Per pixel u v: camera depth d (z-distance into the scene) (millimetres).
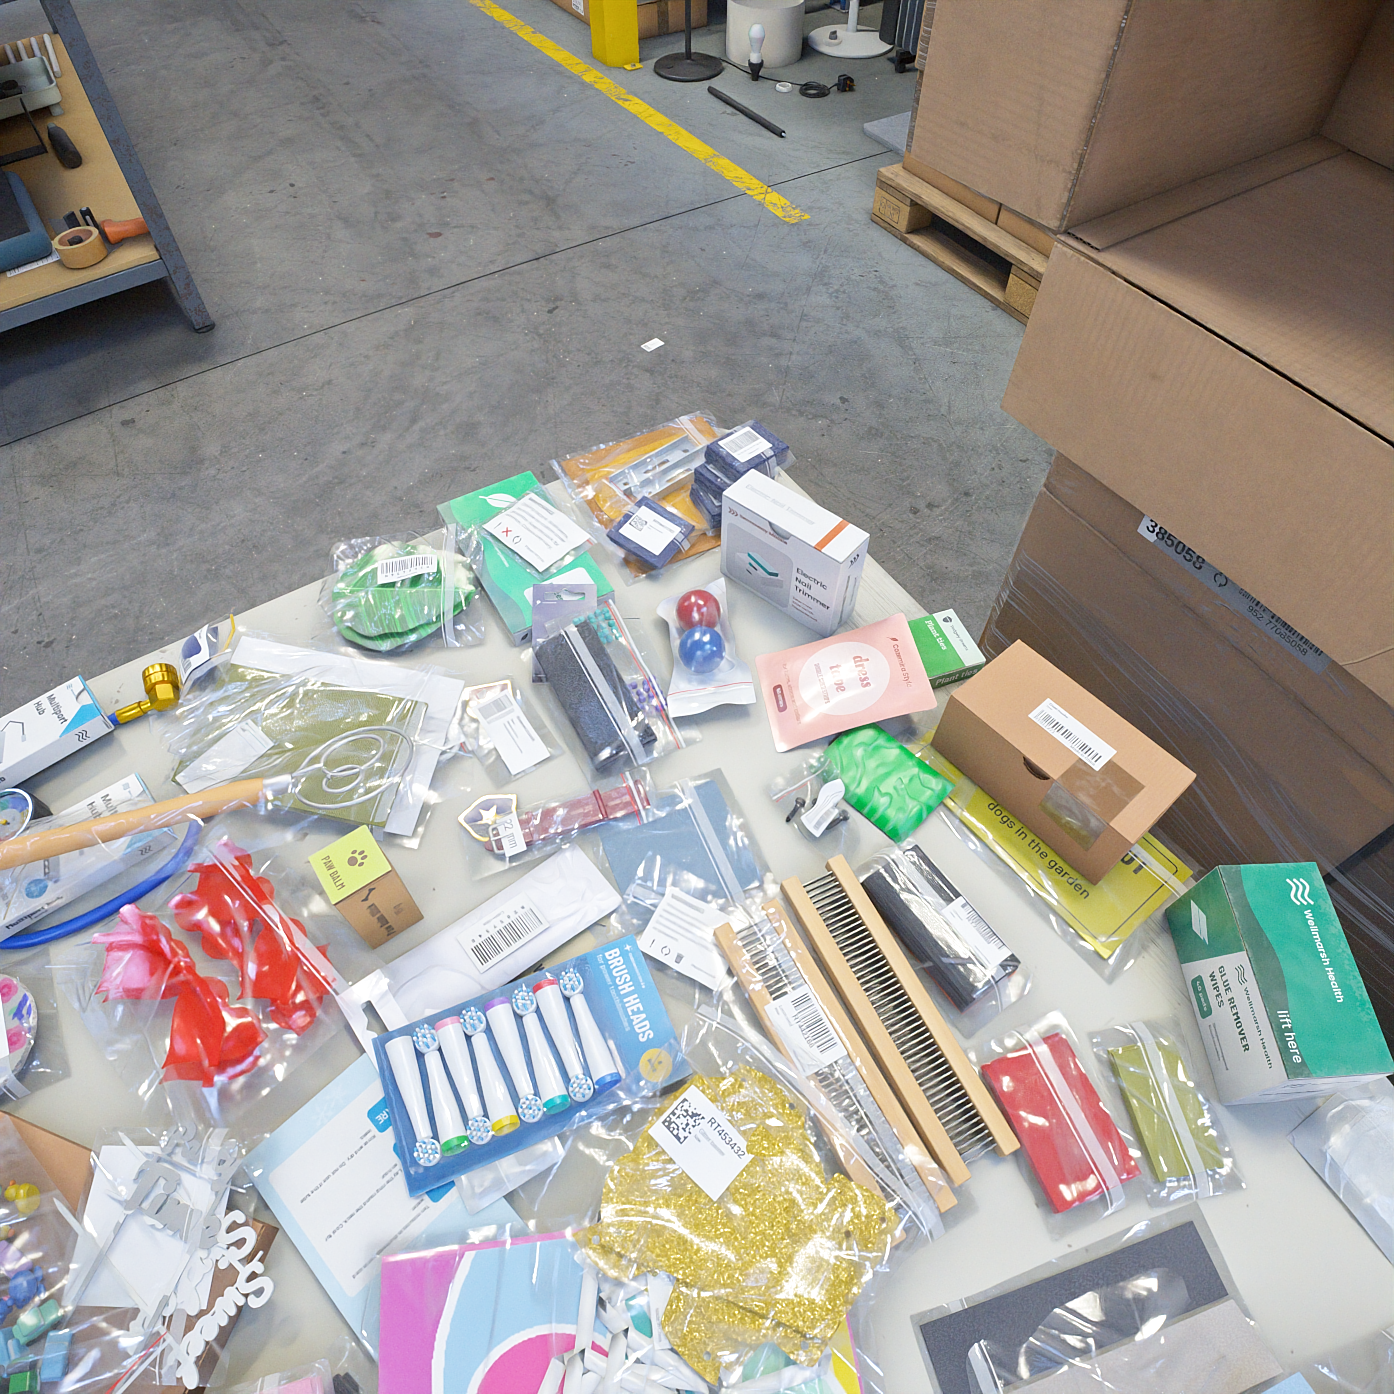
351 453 1949
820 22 3442
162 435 1992
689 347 2167
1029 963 561
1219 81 640
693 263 2387
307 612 724
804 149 2783
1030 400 755
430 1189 473
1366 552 574
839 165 2725
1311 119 752
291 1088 517
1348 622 607
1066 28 575
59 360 2166
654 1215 450
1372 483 551
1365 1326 444
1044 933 572
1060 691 597
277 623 718
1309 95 724
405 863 600
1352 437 549
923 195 2323
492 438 1975
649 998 536
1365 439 543
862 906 559
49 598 1714
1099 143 614
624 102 2988
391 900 539
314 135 2871
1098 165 630
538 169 2705
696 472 756
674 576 746
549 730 659
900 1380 437
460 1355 424
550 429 1991
